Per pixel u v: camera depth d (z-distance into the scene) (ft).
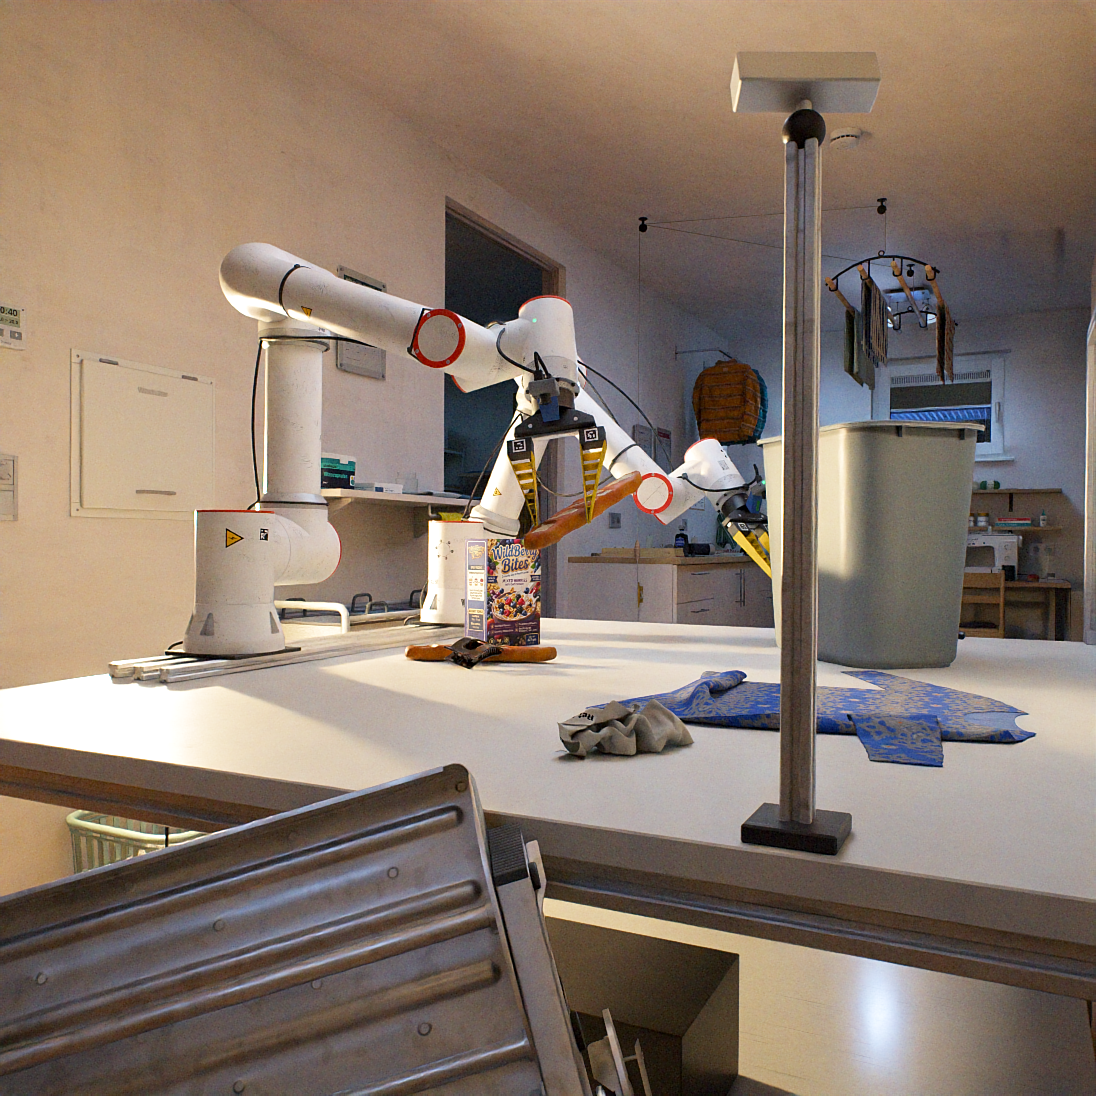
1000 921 1.758
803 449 2.008
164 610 8.533
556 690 4.087
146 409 8.260
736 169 13.098
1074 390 20.577
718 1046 4.034
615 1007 3.816
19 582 7.311
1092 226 15.314
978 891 1.774
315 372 5.167
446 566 6.526
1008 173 13.172
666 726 2.898
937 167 12.981
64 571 7.650
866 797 2.374
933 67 10.279
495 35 9.694
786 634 2.026
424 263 12.095
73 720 3.325
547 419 4.277
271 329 5.058
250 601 4.676
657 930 5.945
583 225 15.434
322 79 10.341
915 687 4.196
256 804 2.550
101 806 2.862
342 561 10.721
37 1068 2.064
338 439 10.638
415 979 2.083
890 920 1.874
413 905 2.132
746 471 23.828
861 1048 4.562
